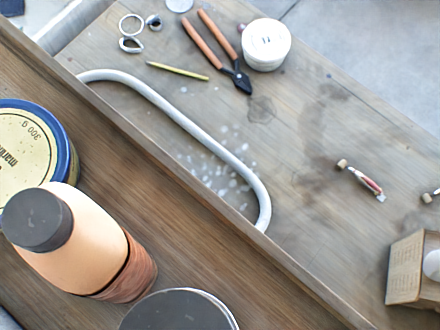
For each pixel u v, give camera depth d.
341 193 0.973
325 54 2.053
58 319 0.421
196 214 0.450
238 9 1.110
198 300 0.233
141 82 1.031
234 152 1.001
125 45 1.080
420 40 2.073
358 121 1.022
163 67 1.055
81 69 1.062
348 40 2.074
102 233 0.285
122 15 1.105
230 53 1.059
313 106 1.033
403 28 2.092
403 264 0.844
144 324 0.229
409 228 0.950
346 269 0.926
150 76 1.056
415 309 0.903
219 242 0.442
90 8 1.160
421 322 0.895
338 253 0.935
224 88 1.047
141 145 0.445
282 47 1.009
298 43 1.081
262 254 0.433
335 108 1.031
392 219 0.956
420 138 1.010
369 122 1.021
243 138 1.010
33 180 0.415
